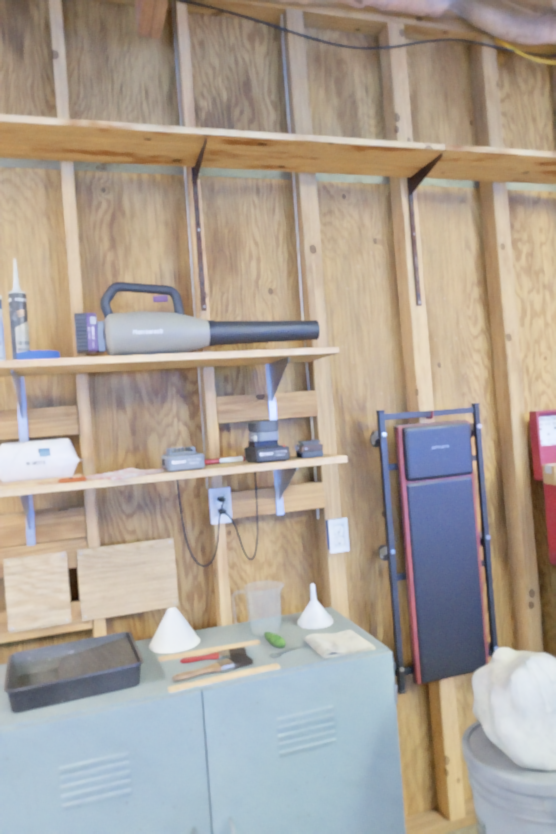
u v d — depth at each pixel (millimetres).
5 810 1425
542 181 2450
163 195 2132
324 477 2175
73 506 1974
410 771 2332
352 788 1677
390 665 1722
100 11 2090
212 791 1566
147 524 2078
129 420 2072
